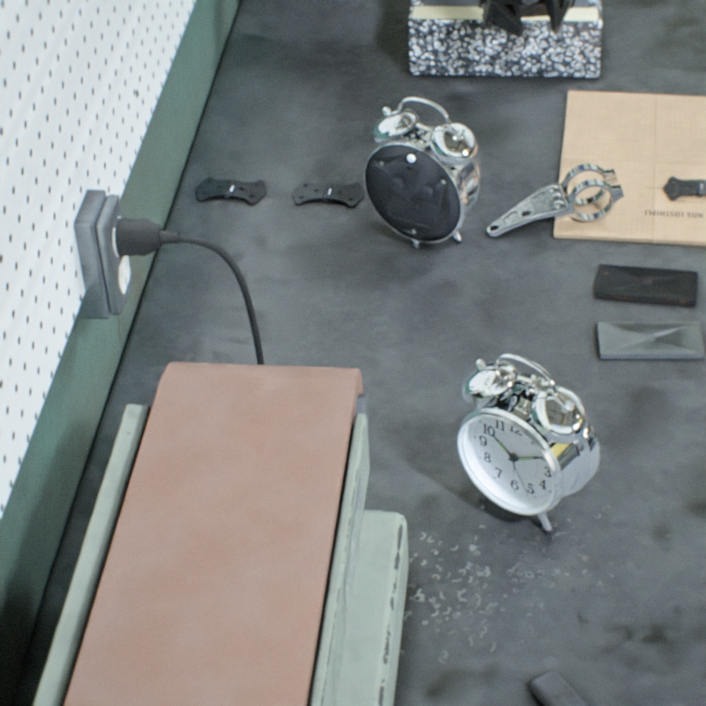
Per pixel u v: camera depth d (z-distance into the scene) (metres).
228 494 1.202
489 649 1.349
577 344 1.643
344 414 1.263
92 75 1.445
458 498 1.485
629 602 1.380
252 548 1.159
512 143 1.930
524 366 1.621
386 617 1.290
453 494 1.489
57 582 1.428
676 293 1.688
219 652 1.087
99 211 1.419
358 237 1.799
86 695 1.064
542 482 1.414
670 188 1.832
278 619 1.107
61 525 1.483
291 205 1.853
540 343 1.647
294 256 1.778
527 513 1.427
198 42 1.997
